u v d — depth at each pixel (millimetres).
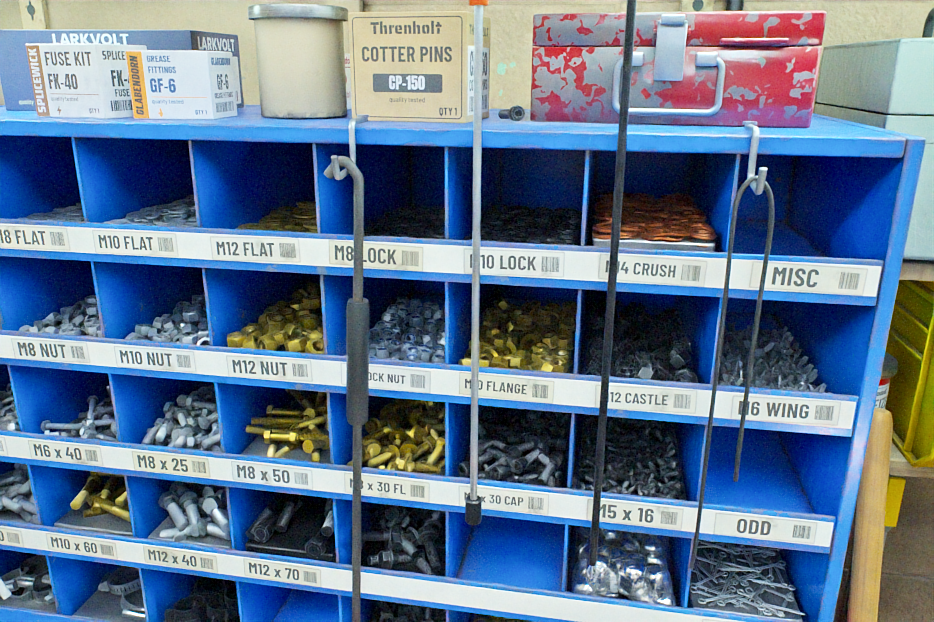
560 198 844
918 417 761
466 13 577
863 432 563
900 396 807
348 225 666
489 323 719
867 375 550
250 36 1045
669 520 615
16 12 1098
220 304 661
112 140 664
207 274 636
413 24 590
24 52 713
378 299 772
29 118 628
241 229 658
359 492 631
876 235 543
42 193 728
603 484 652
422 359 658
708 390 576
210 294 643
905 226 514
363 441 714
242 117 657
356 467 622
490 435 702
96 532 742
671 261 550
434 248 581
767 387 611
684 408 583
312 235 598
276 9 604
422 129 556
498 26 995
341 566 695
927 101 651
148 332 700
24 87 724
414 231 677
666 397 583
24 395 721
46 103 641
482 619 801
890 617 1154
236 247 612
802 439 698
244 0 1031
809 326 699
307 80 627
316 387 641
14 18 1102
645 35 582
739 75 574
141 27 1070
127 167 687
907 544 1112
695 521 612
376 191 742
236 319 692
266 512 739
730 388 573
